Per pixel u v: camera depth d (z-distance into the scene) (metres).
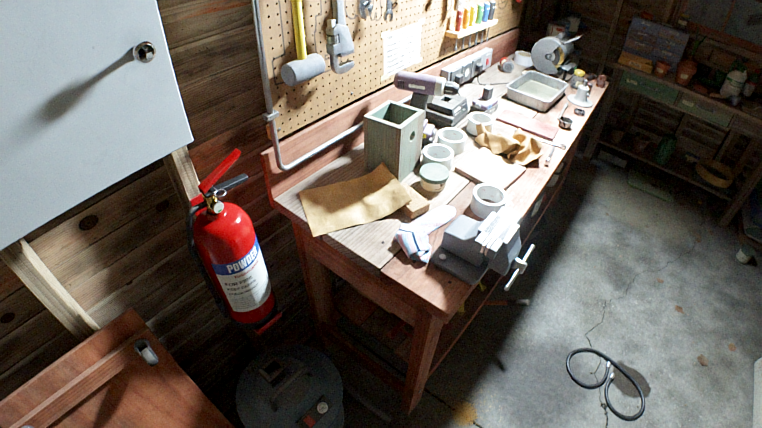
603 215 2.342
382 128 1.020
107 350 0.738
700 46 2.250
